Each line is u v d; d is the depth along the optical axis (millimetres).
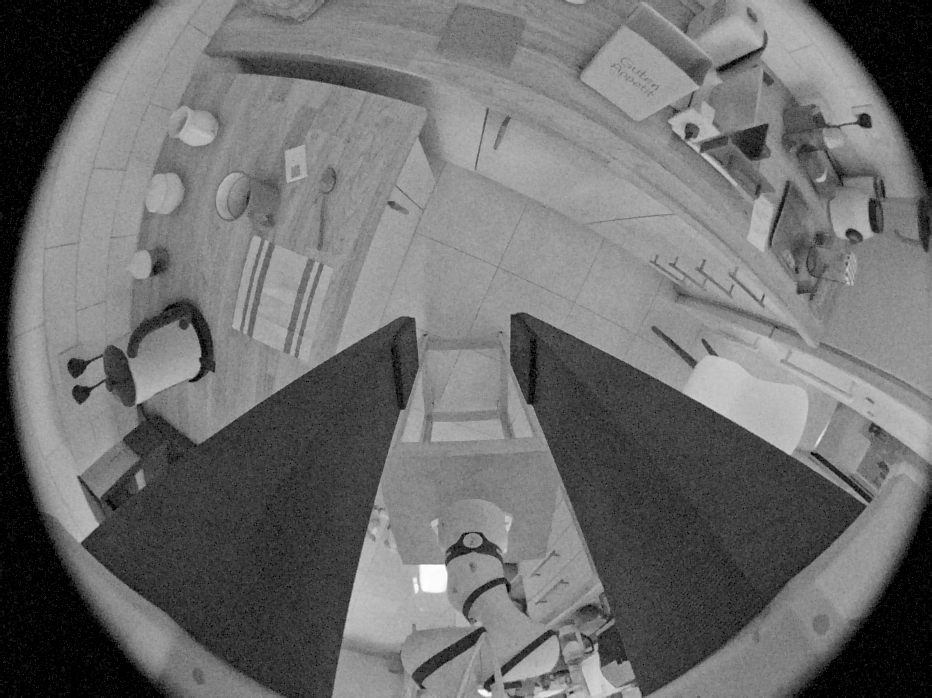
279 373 547
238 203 414
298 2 270
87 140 153
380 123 430
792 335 753
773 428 996
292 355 537
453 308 1451
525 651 324
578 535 1068
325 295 509
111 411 437
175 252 451
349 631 2426
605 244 1401
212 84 346
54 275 190
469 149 868
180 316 400
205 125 341
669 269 1156
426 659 315
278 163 431
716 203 496
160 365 377
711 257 734
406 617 2283
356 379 52
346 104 412
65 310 242
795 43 227
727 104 342
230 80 353
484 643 342
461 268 1399
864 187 369
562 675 730
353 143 437
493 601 421
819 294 553
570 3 359
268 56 370
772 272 547
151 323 329
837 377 588
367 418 55
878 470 2092
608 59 326
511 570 1736
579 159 615
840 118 302
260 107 389
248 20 301
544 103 435
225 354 526
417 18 364
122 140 246
